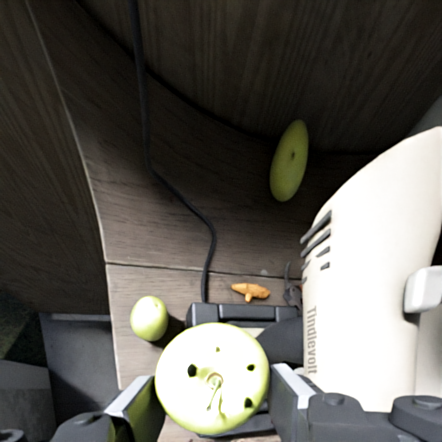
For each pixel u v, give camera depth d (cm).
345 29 31.6
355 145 39.0
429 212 12.6
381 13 31.9
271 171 33.4
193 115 32.0
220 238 34.0
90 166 29.1
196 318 28.9
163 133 31.1
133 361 31.8
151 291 31.8
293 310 32.9
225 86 31.8
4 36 32.4
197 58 30.6
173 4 29.0
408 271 12.6
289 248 37.4
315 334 14.6
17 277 70.1
